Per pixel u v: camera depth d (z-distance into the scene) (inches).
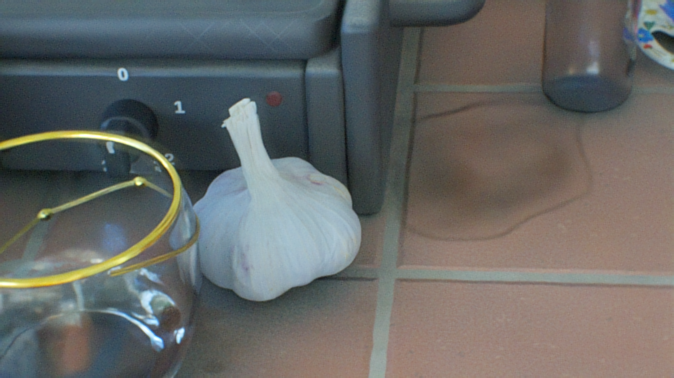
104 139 17.93
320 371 18.31
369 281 19.89
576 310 19.11
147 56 20.22
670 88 24.08
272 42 19.82
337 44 20.49
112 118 20.36
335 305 19.47
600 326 18.80
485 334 18.78
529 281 19.71
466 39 25.98
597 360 18.22
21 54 20.42
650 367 18.06
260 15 19.66
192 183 22.28
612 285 19.54
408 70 25.08
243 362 18.54
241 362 18.54
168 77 20.47
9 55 20.46
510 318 19.04
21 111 21.08
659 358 18.20
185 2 21.12
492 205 21.35
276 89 20.39
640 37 24.91
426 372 18.19
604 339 18.57
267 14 19.67
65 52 20.29
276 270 18.71
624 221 20.82
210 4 21.02
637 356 18.25
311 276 19.08
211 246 18.90
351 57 19.65
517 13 26.78
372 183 20.84
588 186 21.66
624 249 20.23
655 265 19.88
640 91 24.04
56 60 20.84
